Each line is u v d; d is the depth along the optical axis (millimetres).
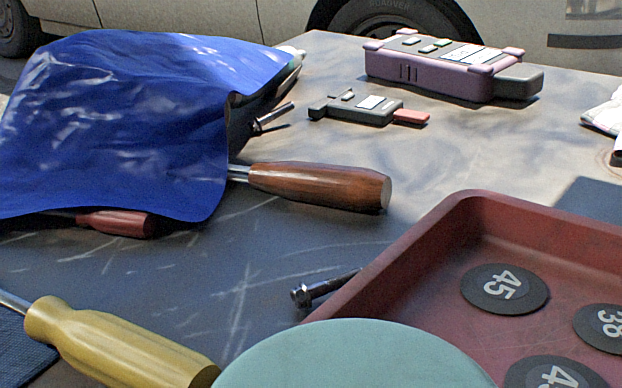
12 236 447
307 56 740
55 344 327
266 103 625
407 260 352
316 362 111
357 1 2149
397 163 501
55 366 334
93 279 397
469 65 587
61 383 323
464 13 2038
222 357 332
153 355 294
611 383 296
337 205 443
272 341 117
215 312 363
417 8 2020
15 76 3567
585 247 361
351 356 112
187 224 445
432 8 2001
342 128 564
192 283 387
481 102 587
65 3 3222
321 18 2394
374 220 433
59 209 475
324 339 116
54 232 448
